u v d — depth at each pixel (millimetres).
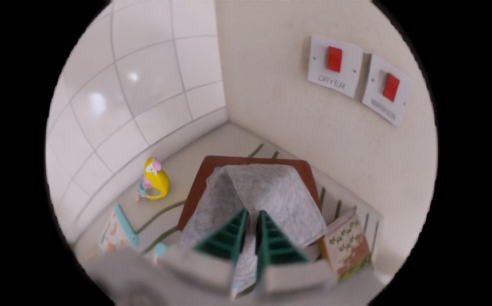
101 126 114
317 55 105
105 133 129
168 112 249
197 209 128
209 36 199
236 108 347
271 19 110
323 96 148
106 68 66
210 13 145
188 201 160
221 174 152
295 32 106
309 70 132
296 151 263
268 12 99
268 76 206
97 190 125
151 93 190
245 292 77
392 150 68
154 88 190
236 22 152
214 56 250
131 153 208
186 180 235
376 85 57
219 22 172
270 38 143
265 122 292
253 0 87
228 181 152
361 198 150
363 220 112
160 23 94
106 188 147
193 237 105
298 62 144
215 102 344
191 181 233
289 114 225
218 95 338
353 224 105
